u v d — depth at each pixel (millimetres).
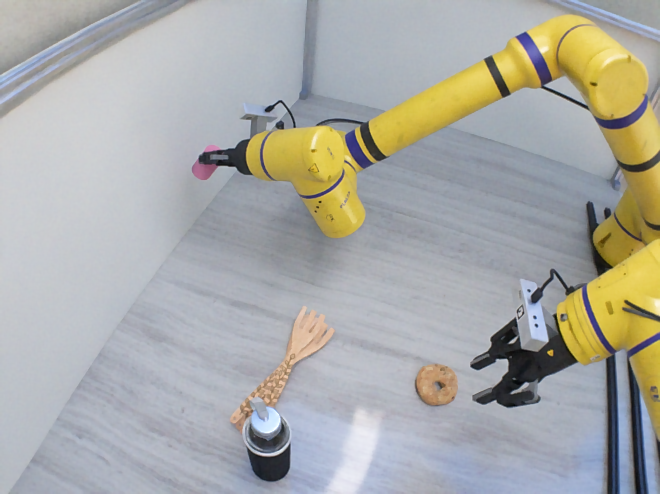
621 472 749
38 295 647
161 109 862
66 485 657
